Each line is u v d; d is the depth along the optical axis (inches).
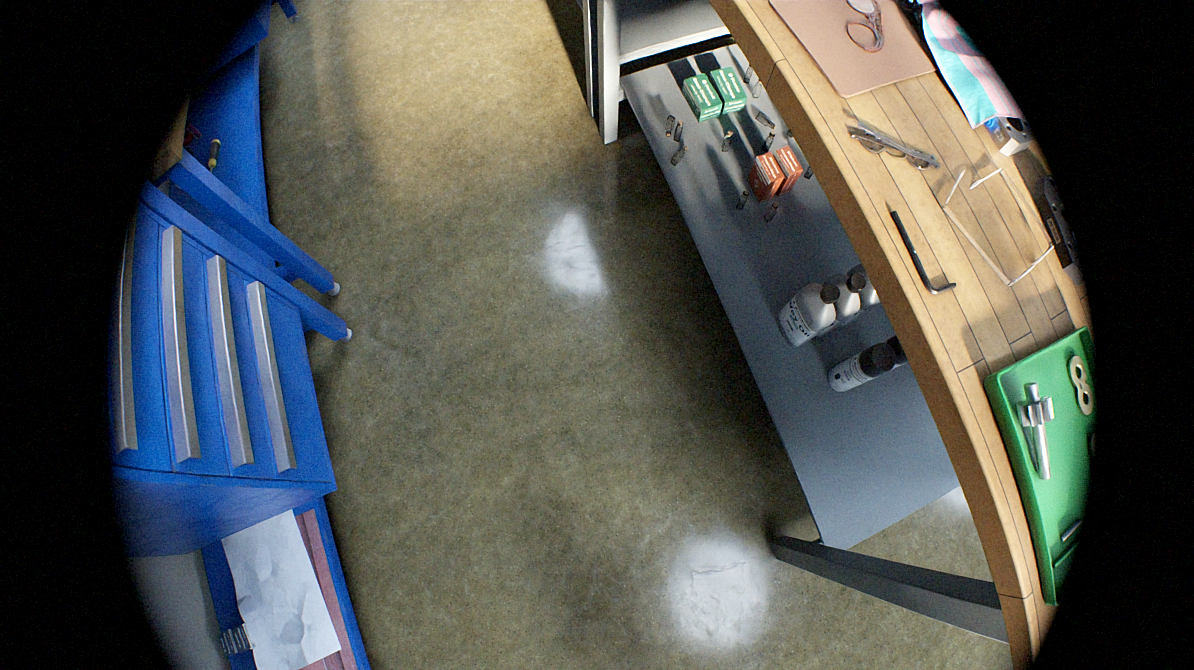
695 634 47.33
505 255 55.74
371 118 60.29
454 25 63.30
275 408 33.10
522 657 47.18
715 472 50.45
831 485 41.81
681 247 55.54
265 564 41.76
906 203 17.44
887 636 46.68
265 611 40.90
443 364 53.29
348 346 53.95
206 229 31.00
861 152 17.91
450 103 60.34
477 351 53.52
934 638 46.41
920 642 46.40
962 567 47.77
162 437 22.16
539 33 62.50
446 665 47.08
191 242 29.01
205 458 25.25
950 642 46.22
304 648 40.25
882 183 17.62
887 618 47.05
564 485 50.47
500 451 51.29
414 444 51.60
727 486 50.15
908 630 46.71
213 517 31.31
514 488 50.50
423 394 52.67
